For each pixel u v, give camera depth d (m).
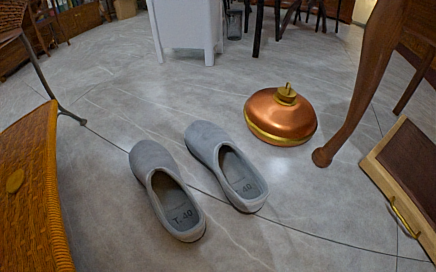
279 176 0.368
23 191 0.190
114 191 0.355
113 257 0.253
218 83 0.651
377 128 0.449
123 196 0.347
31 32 1.315
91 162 0.413
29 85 0.921
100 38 1.541
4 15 0.113
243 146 0.434
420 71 0.315
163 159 0.338
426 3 0.078
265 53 0.869
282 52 0.886
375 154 0.324
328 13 2.120
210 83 0.654
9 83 1.144
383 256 0.199
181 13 0.621
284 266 0.237
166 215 0.303
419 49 0.870
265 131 0.410
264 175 0.373
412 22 0.107
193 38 0.692
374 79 0.198
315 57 0.854
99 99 0.633
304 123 0.389
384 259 0.194
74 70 0.934
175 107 0.559
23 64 1.670
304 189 0.339
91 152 0.438
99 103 0.612
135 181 0.374
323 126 0.469
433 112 0.501
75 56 1.192
